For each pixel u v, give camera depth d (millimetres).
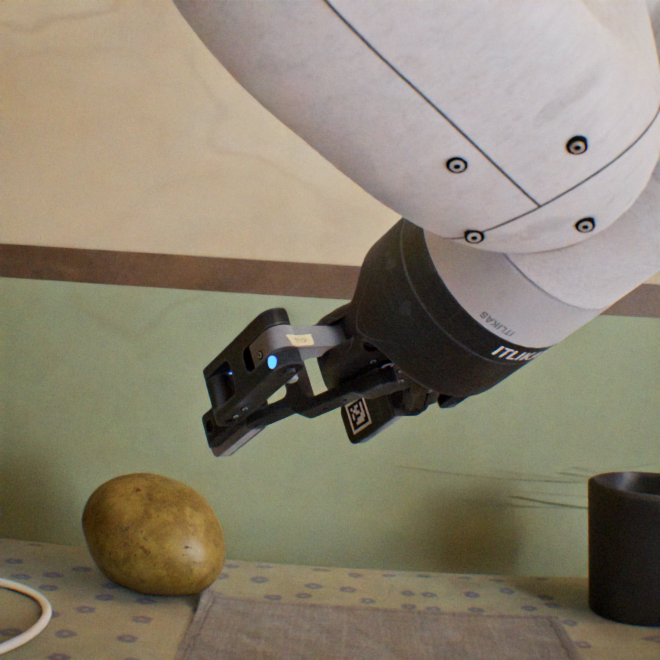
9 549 675
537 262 335
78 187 764
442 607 614
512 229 249
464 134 226
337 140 237
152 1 765
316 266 757
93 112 764
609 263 326
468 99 219
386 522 752
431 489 752
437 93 218
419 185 242
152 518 582
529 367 752
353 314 400
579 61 215
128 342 760
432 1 203
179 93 763
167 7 764
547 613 607
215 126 762
